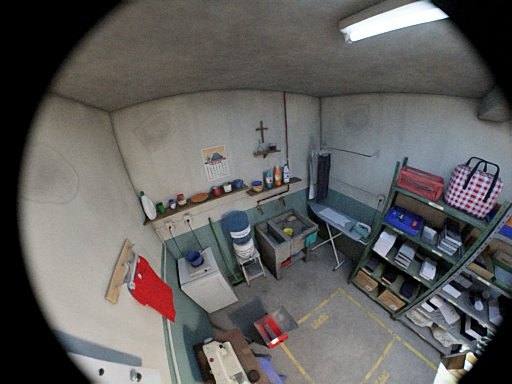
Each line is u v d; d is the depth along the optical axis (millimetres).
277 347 1211
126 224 734
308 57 574
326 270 2168
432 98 652
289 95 1471
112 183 655
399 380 582
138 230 890
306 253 2231
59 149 231
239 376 551
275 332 1199
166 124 965
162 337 523
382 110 1116
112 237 535
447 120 626
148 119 851
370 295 1525
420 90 660
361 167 1644
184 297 1216
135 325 396
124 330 317
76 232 291
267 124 1513
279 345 1232
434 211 971
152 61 347
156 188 1139
